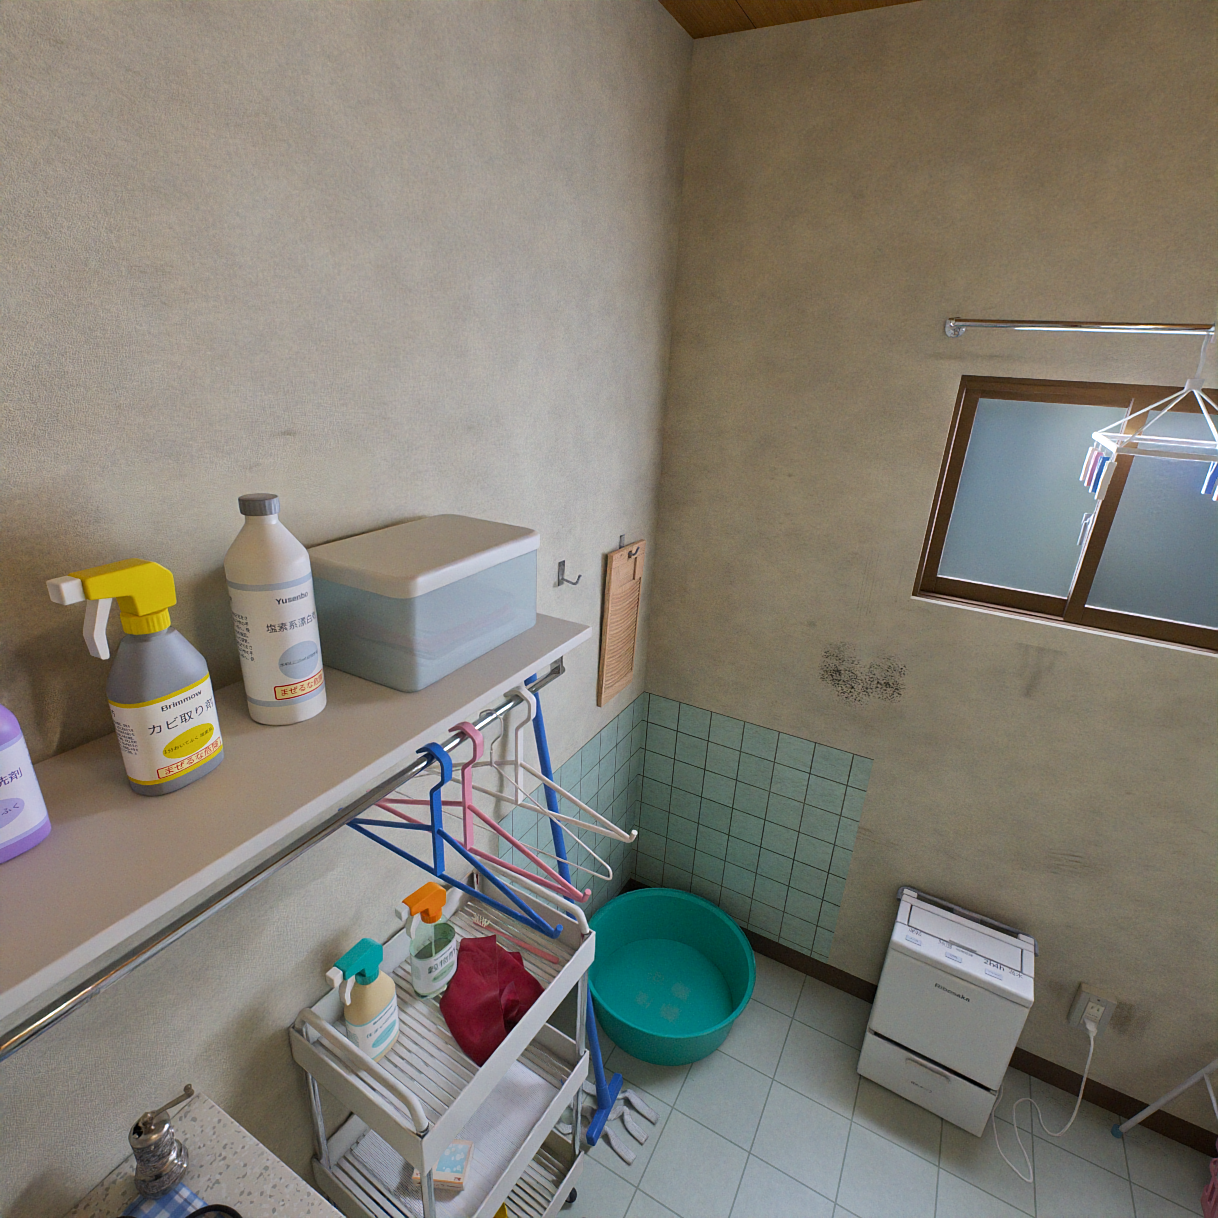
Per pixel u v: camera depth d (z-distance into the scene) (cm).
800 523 165.0
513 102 101.6
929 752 166.5
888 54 129.5
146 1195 77.2
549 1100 129.0
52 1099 73.1
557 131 112.0
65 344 59.7
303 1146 111.2
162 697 58.3
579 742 171.0
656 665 198.2
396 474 97.2
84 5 55.8
